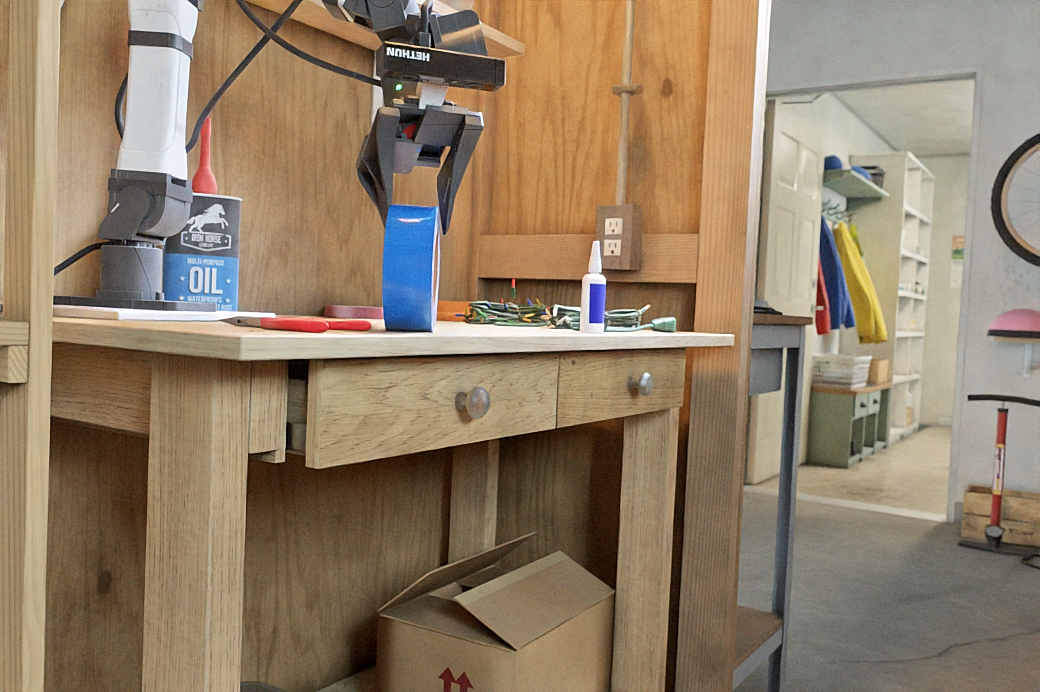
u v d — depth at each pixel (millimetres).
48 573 1169
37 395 744
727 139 1593
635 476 1583
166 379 779
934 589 3038
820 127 5908
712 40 1607
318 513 1573
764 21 1586
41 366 746
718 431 1607
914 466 5675
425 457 1816
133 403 868
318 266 1538
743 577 3077
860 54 4291
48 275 746
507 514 1906
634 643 1587
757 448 4760
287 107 1459
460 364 960
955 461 4079
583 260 1755
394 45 838
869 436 6097
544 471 1855
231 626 773
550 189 1841
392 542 1746
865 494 4671
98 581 1229
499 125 1909
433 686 1380
